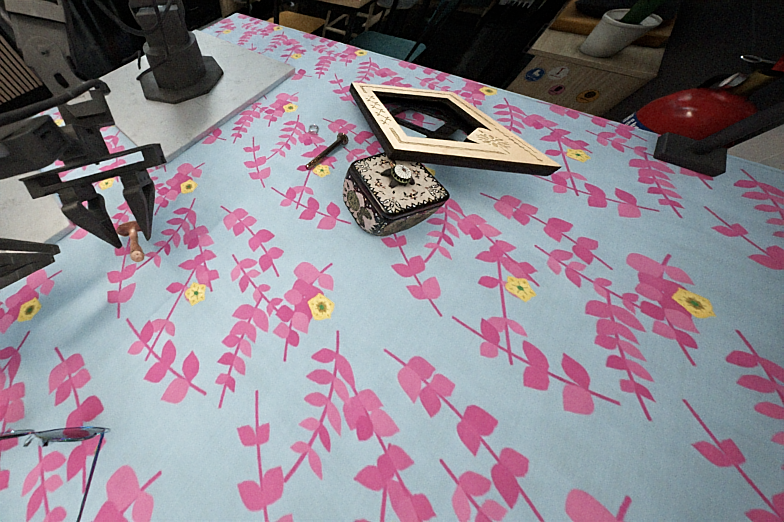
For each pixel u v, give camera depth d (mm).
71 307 316
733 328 237
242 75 562
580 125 396
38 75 233
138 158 463
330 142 434
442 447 213
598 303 259
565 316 256
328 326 274
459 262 297
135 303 311
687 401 213
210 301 302
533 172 285
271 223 355
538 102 435
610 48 1054
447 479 202
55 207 396
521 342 248
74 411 255
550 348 243
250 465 219
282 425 232
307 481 210
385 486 204
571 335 247
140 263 341
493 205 334
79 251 362
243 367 261
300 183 390
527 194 338
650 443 202
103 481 223
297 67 585
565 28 1225
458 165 290
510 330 254
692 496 185
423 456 211
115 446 236
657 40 1072
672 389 218
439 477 203
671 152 338
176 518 206
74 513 214
